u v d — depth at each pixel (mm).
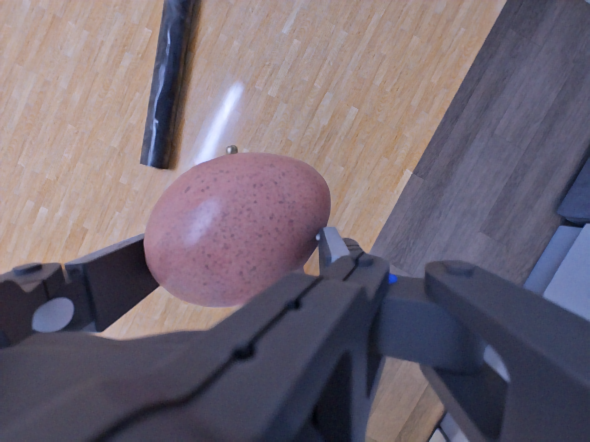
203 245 71
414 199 1178
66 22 375
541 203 1197
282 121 397
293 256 85
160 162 367
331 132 400
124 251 82
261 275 79
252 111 394
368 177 409
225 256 72
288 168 89
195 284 75
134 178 399
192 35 381
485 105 1146
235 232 72
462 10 388
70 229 404
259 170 82
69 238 405
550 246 1201
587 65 1141
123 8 375
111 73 383
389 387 1265
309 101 395
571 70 1142
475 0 387
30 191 397
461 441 1096
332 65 391
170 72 352
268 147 400
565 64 1138
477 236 1203
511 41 1123
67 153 393
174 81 359
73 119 388
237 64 387
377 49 390
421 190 1175
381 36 389
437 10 387
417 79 396
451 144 1159
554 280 1060
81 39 378
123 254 81
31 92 383
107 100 387
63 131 389
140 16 377
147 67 384
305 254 91
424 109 401
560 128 1165
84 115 388
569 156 1179
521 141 1166
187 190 76
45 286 55
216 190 75
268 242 76
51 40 377
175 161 398
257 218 75
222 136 396
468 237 1203
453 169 1170
